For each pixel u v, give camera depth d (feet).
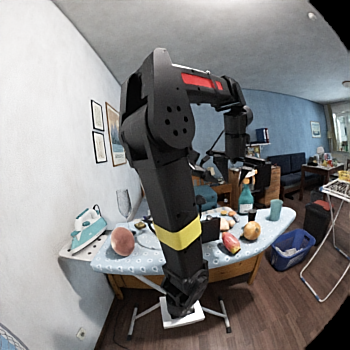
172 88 0.425
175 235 0.534
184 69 0.534
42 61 1.589
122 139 0.599
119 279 3.079
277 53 2.990
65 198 2.334
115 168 5.251
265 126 8.024
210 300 2.694
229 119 0.922
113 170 5.022
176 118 0.435
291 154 7.640
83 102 3.220
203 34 3.219
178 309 0.623
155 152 0.451
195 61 5.131
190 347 1.388
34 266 1.265
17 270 0.970
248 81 6.599
